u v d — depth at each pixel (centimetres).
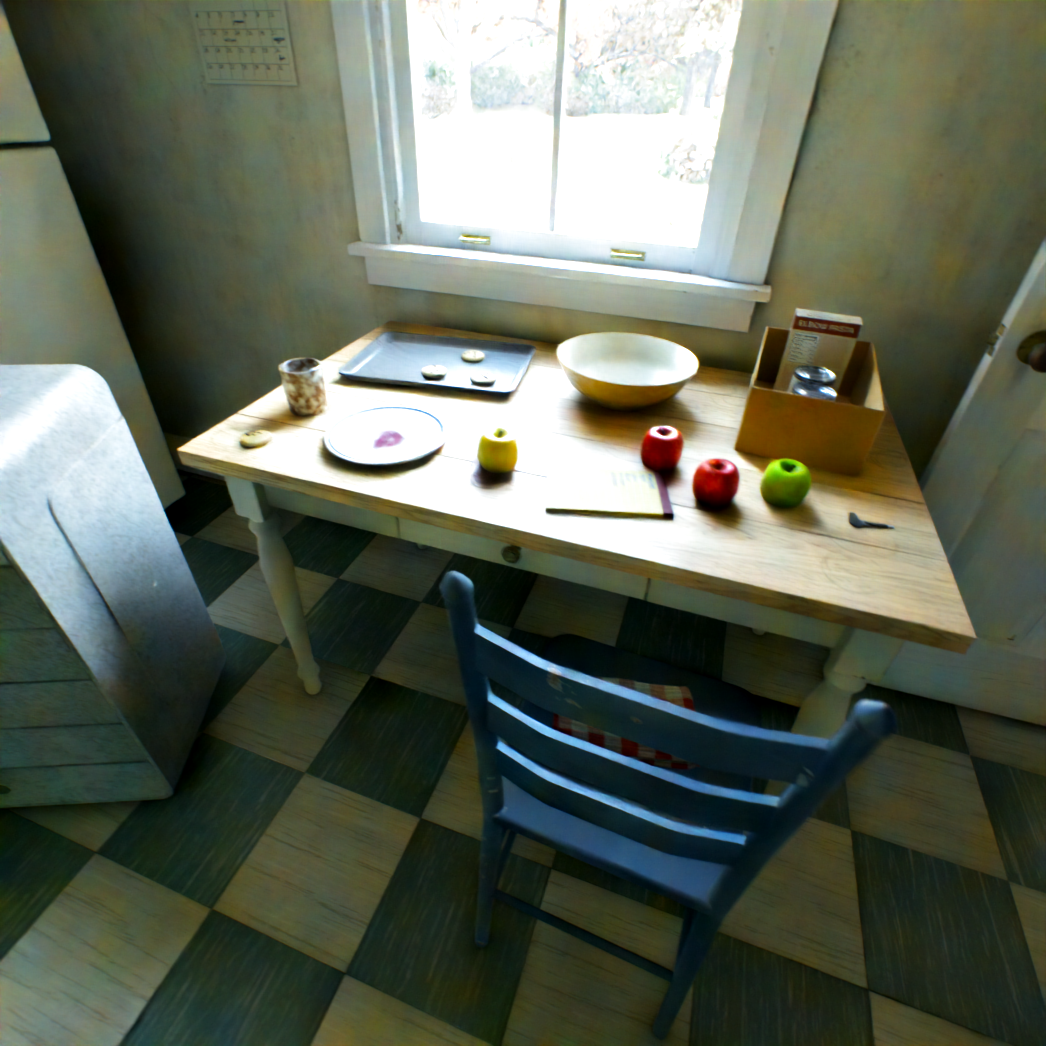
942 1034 100.8
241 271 178.7
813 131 114.6
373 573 193.1
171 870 119.1
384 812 129.8
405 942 110.0
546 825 83.9
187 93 152.9
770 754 48.4
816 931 112.9
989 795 135.8
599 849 81.4
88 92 162.3
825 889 118.9
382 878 118.9
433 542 106.7
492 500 95.9
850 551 87.2
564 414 121.4
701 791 56.9
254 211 165.8
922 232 117.7
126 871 118.7
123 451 111.6
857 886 119.5
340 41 132.3
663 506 93.7
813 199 120.8
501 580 191.8
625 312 145.4
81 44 155.1
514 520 91.6
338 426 111.6
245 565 194.8
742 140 119.3
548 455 107.8
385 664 163.1
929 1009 103.5
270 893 116.1
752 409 105.3
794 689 159.0
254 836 124.9
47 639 95.7
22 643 95.9
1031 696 145.9
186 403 220.6
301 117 146.5
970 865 123.2
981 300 120.7
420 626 174.8
